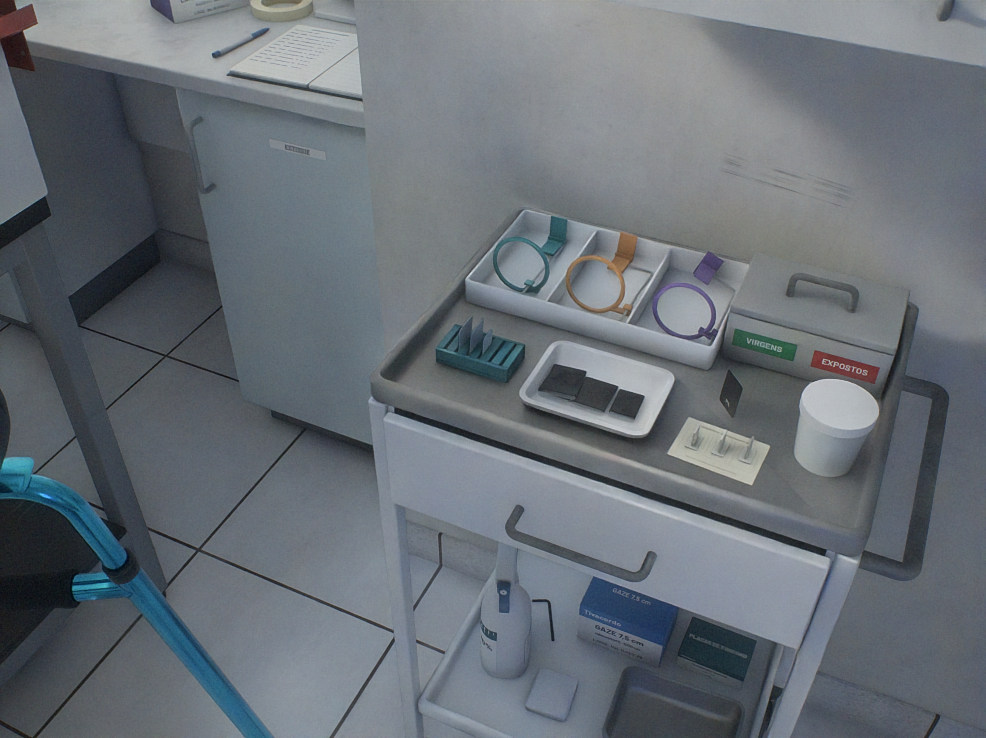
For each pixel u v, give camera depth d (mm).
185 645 834
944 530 1329
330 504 2012
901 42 741
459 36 1198
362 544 1933
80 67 2220
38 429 2176
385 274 1499
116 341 2417
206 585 1854
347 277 1729
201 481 2059
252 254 1802
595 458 917
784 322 999
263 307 1879
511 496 984
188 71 1584
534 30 1150
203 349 2394
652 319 1105
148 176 2544
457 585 1858
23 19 1466
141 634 1769
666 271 1177
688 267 1175
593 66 1146
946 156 1031
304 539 1941
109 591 765
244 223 1761
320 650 1747
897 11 729
